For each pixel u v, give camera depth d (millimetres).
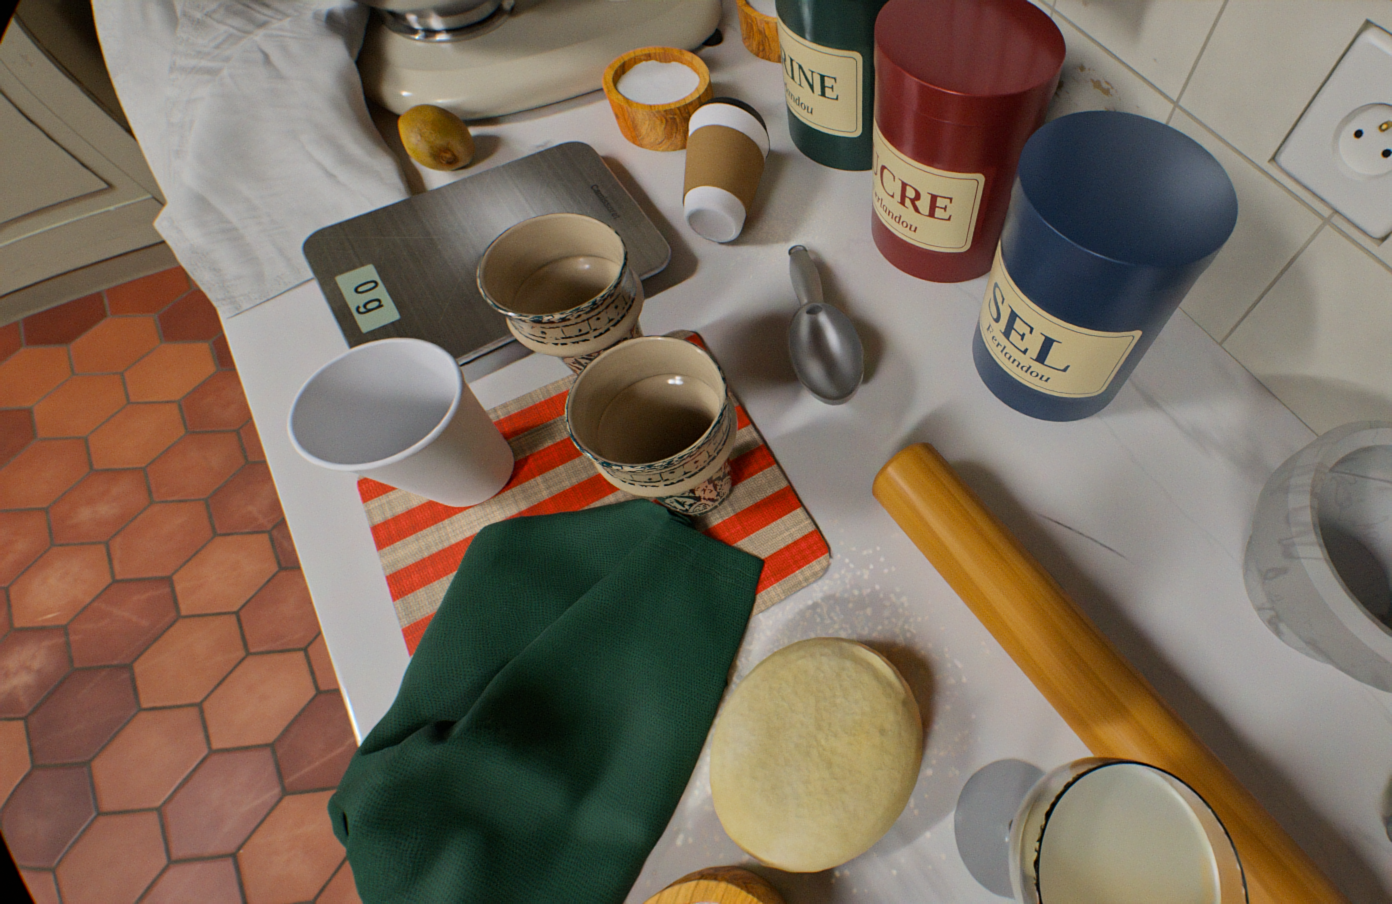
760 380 451
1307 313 425
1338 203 371
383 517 381
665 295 479
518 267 364
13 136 1186
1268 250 425
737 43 633
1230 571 411
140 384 1367
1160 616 394
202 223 469
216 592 1185
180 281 1495
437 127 489
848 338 452
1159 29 411
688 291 483
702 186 467
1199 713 368
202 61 492
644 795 318
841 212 534
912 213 451
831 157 548
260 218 478
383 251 455
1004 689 366
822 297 469
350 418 342
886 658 369
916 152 407
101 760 1051
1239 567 413
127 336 1418
